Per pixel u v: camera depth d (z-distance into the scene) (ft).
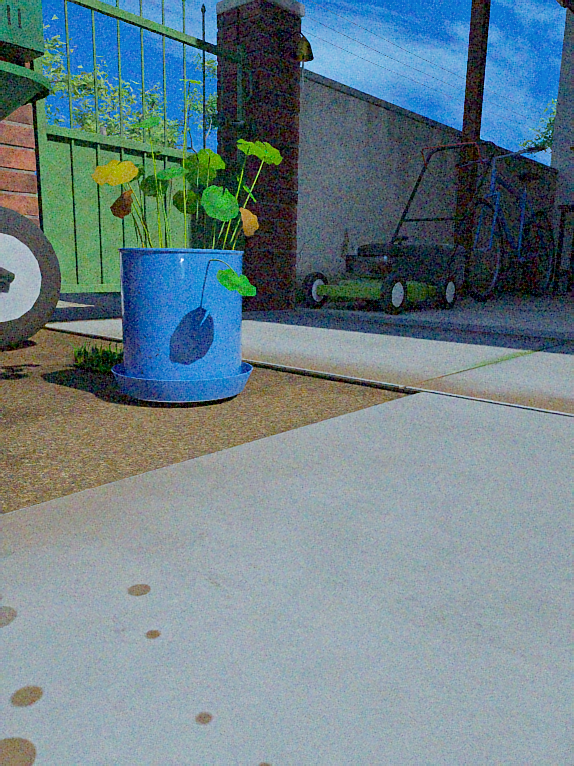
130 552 1.466
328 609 1.240
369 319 8.004
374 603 1.266
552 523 1.684
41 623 1.173
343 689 1.007
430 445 2.398
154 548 1.489
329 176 10.816
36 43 5.624
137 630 1.157
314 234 10.737
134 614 1.209
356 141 11.261
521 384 3.709
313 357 4.616
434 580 1.364
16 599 1.254
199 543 1.520
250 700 0.978
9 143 5.965
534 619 1.220
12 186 6.051
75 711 0.946
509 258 14.130
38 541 1.503
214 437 2.581
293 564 1.423
